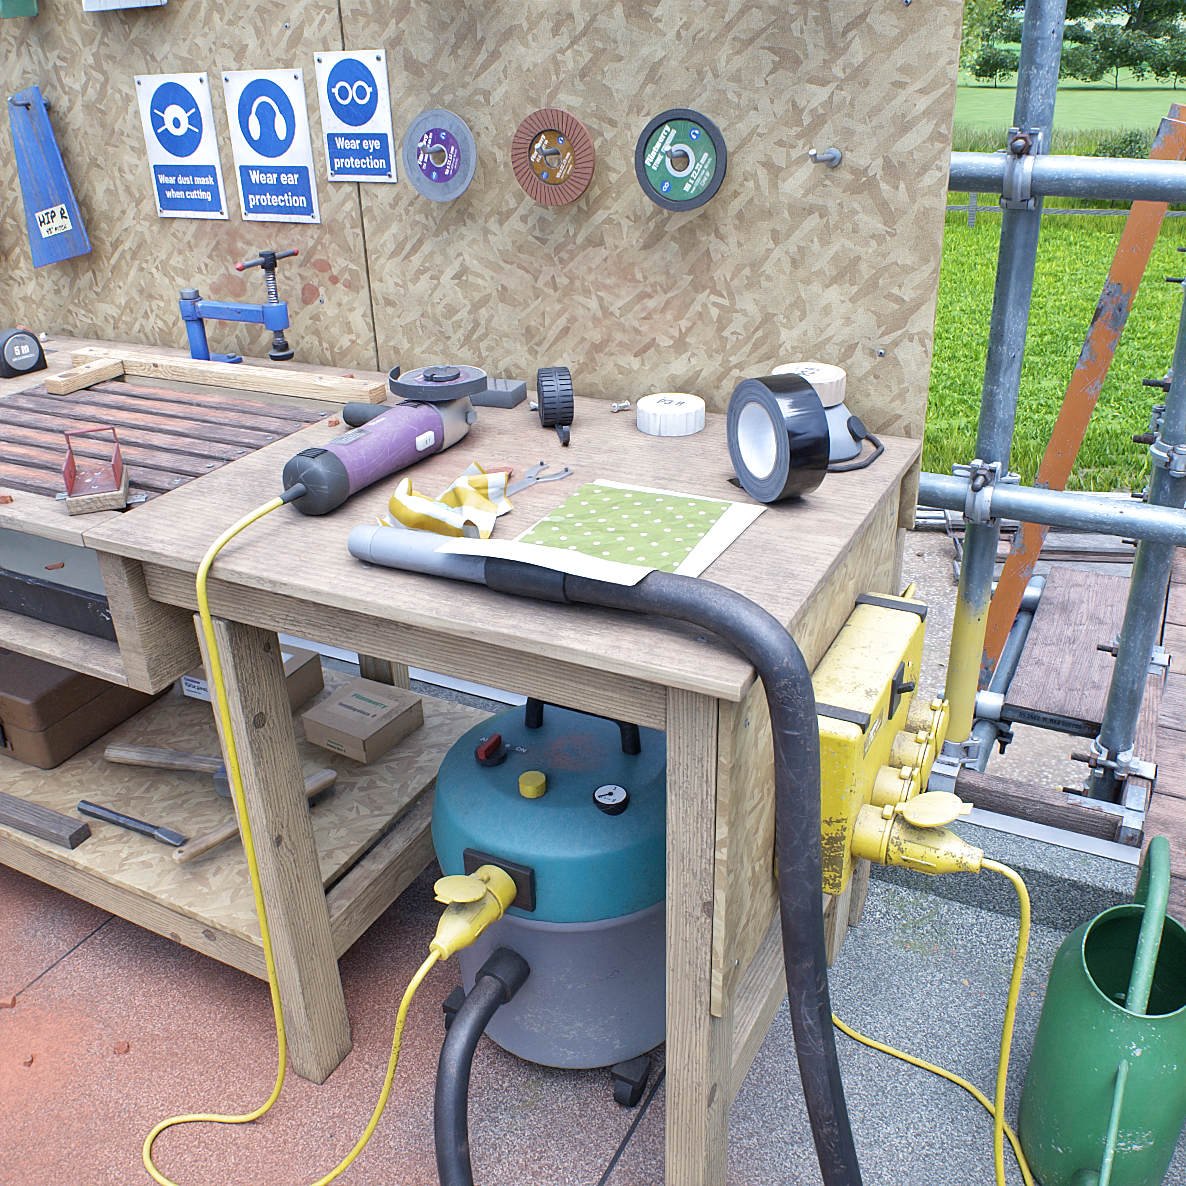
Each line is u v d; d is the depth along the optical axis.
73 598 1.353
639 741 1.408
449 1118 1.260
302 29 1.527
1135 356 13.305
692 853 1.022
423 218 1.565
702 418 1.419
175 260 1.812
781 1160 1.396
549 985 1.382
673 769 0.991
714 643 0.943
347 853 1.574
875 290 1.322
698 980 1.088
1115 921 1.407
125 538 1.180
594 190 1.432
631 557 1.089
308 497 1.194
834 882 1.128
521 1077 1.526
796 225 1.333
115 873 1.548
